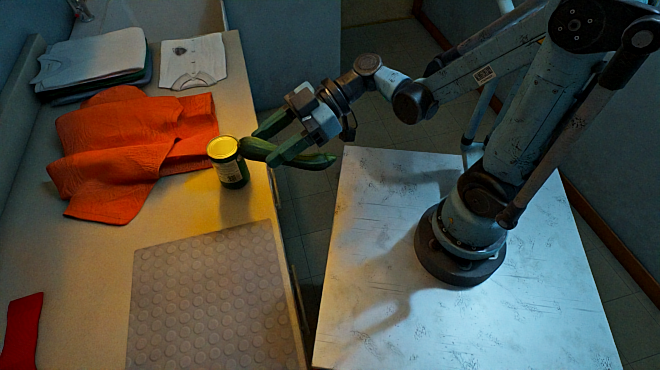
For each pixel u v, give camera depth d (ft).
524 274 2.044
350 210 2.343
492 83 1.830
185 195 2.601
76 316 2.085
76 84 3.134
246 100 3.238
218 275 2.208
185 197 2.590
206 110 2.958
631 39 0.789
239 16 5.877
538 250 2.133
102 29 4.272
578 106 1.103
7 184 2.652
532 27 1.143
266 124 1.882
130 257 2.308
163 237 2.392
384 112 7.453
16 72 3.101
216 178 2.691
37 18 3.713
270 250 2.303
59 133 2.756
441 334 1.858
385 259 2.124
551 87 1.085
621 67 0.824
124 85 3.244
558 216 2.272
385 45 8.974
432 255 1.972
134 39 3.487
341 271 2.086
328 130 1.784
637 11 0.784
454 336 1.851
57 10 4.156
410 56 8.654
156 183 2.677
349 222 2.287
